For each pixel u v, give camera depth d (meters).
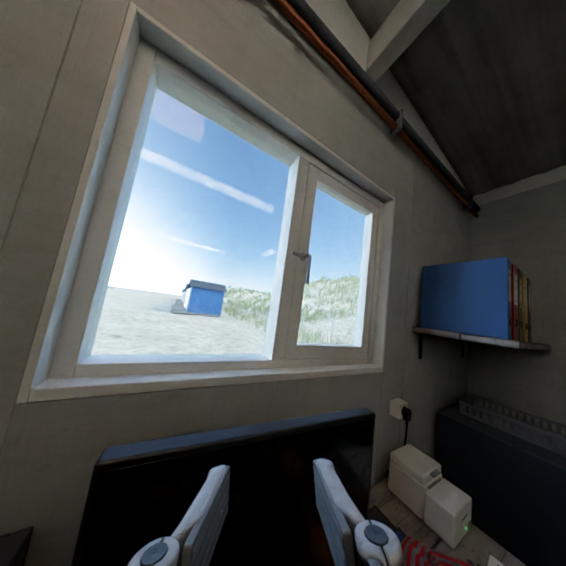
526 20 0.676
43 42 0.317
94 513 0.208
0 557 0.216
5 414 0.285
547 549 0.631
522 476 0.697
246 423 0.475
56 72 0.324
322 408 0.604
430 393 0.979
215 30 0.467
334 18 0.696
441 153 1.156
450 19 0.706
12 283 0.293
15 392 0.291
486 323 0.722
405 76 0.891
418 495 0.593
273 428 0.315
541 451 0.719
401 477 0.640
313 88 0.629
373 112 0.801
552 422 0.869
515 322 0.740
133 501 0.223
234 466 0.276
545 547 0.635
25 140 0.304
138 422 0.366
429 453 0.952
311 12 0.565
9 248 0.292
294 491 0.318
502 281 0.706
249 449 0.287
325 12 0.672
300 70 0.603
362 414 0.403
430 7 0.604
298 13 0.563
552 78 0.791
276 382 0.522
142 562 0.066
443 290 0.855
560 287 1.004
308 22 0.578
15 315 0.293
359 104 0.754
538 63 0.760
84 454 0.327
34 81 0.311
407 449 0.709
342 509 0.086
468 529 0.564
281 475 0.309
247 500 0.282
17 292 0.295
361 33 0.778
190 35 0.437
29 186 0.305
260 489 0.292
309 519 0.328
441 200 1.129
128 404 0.359
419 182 0.993
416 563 0.457
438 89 0.902
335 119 0.679
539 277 1.069
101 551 0.209
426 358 0.969
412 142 0.874
